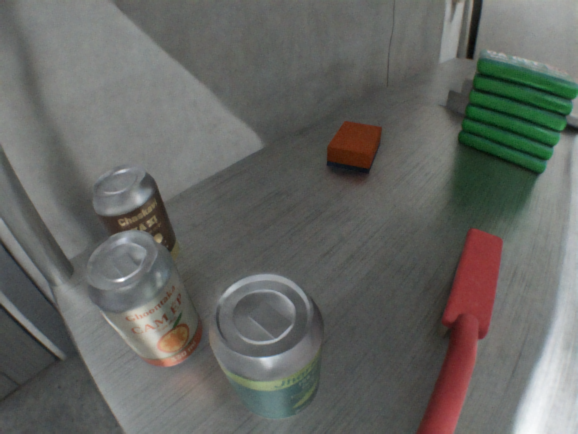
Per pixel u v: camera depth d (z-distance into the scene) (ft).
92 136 1.224
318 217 1.297
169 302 0.676
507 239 1.144
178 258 1.146
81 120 1.156
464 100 2.063
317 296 1.003
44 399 1.303
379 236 1.199
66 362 1.497
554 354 0.750
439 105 2.237
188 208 1.374
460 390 0.544
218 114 1.701
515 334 0.828
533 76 1.243
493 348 0.805
